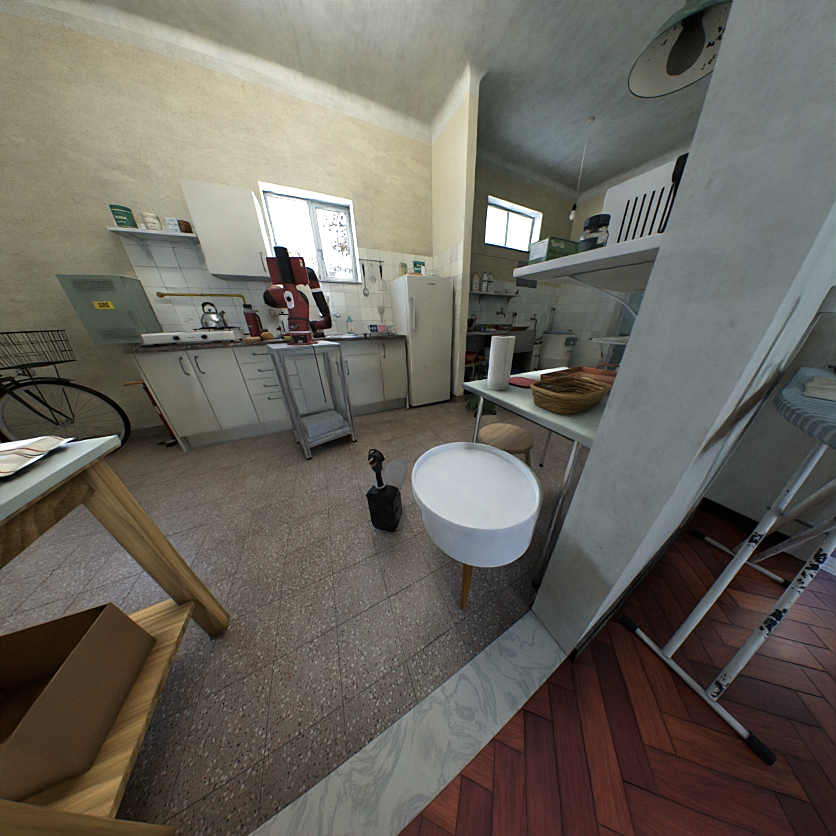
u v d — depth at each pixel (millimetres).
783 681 600
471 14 1299
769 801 433
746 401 458
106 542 1025
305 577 902
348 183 2047
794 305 315
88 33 1173
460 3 1247
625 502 451
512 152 2497
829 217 222
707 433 328
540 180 2958
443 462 880
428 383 2580
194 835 411
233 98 1545
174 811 434
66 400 1685
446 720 566
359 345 2122
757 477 1011
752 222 256
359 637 727
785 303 265
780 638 690
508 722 562
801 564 907
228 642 707
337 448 1829
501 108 1951
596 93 1788
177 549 1003
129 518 499
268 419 1977
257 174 1752
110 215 1478
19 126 1179
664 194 546
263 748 519
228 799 453
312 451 1788
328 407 2196
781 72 215
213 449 1816
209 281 1849
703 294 305
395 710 582
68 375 1645
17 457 363
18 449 380
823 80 197
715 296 296
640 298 4211
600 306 3399
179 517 1173
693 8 339
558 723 558
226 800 452
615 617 768
